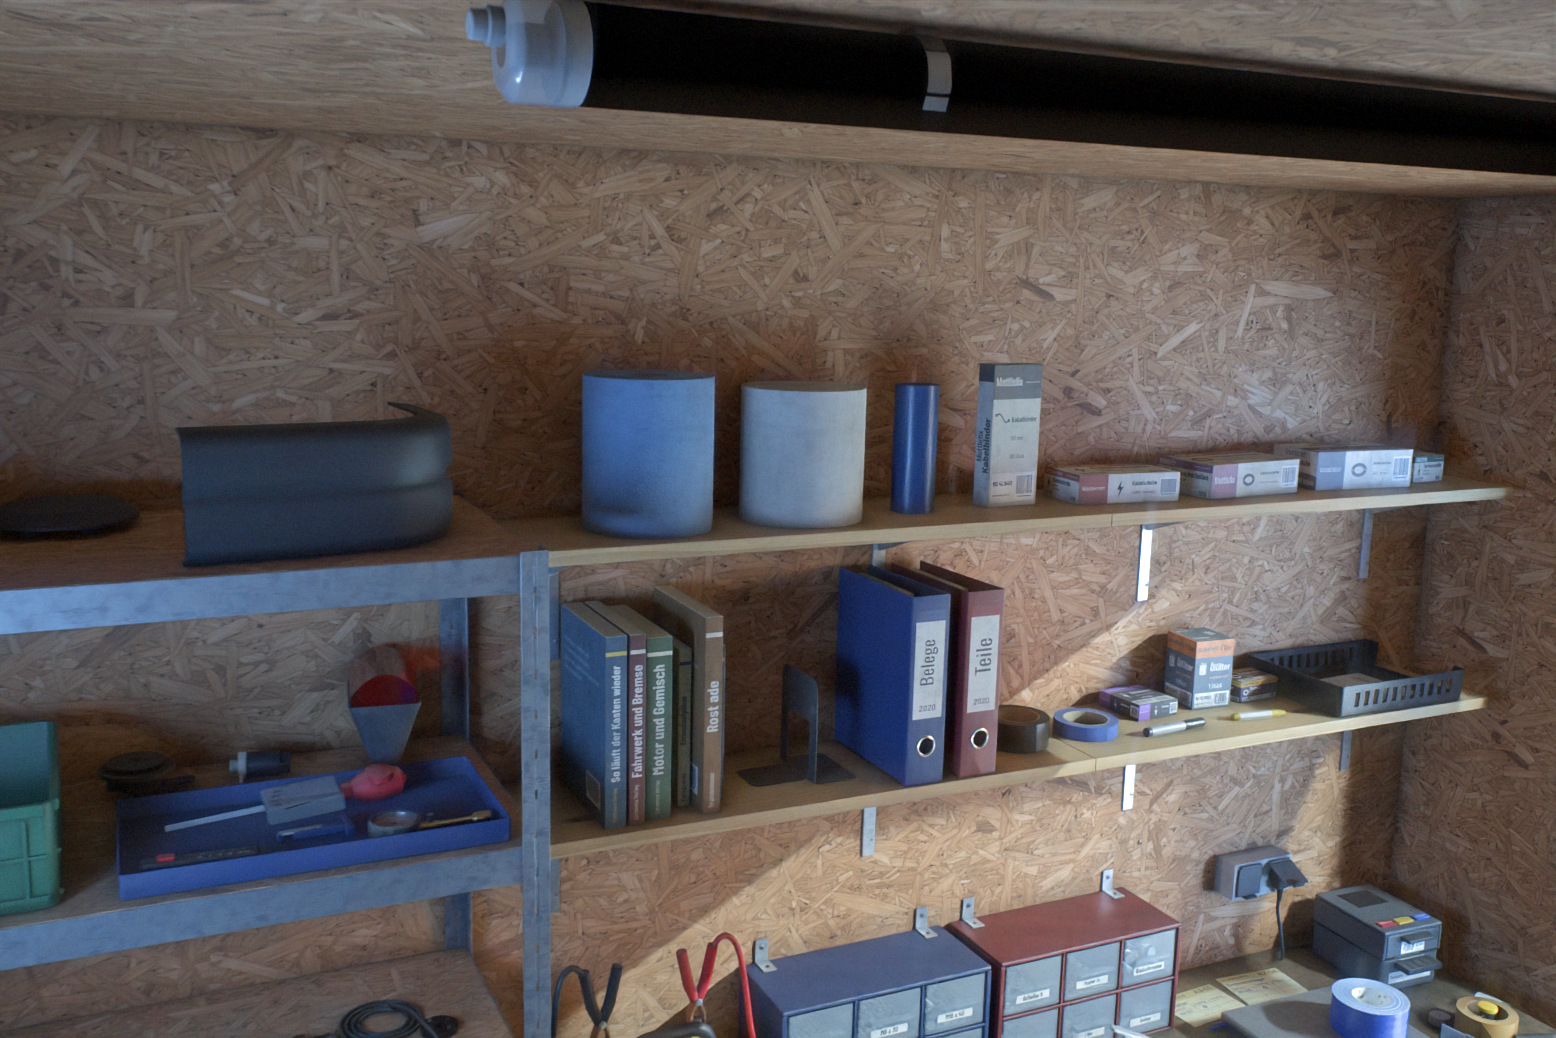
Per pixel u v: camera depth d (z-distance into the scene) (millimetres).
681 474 1967
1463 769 2898
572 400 2109
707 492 2016
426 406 2017
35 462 1816
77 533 1711
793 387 2102
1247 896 2811
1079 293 2470
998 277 2393
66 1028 1919
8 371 1785
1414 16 883
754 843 2374
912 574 2327
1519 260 2723
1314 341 2725
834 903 2464
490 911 2190
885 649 2220
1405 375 2846
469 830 1702
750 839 2369
